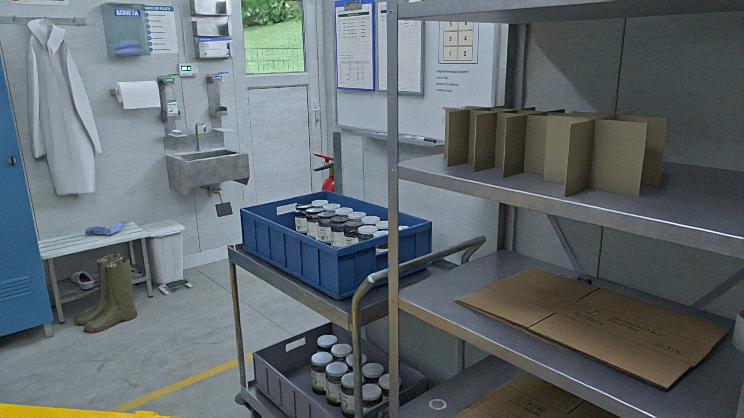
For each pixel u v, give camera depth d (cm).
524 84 153.9
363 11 194.8
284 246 179.8
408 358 218.7
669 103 125.8
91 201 347.9
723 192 99.6
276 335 302.5
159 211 378.1
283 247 180.0
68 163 317.0
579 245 150.5
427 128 184.3
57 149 315.1
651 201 94.5
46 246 320.7
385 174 207.6
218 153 387.8
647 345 110.1
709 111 119.8
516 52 152.5
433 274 180.7
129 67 346.6
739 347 110.4
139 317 325.9
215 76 376.1
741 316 109.8
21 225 281.1
